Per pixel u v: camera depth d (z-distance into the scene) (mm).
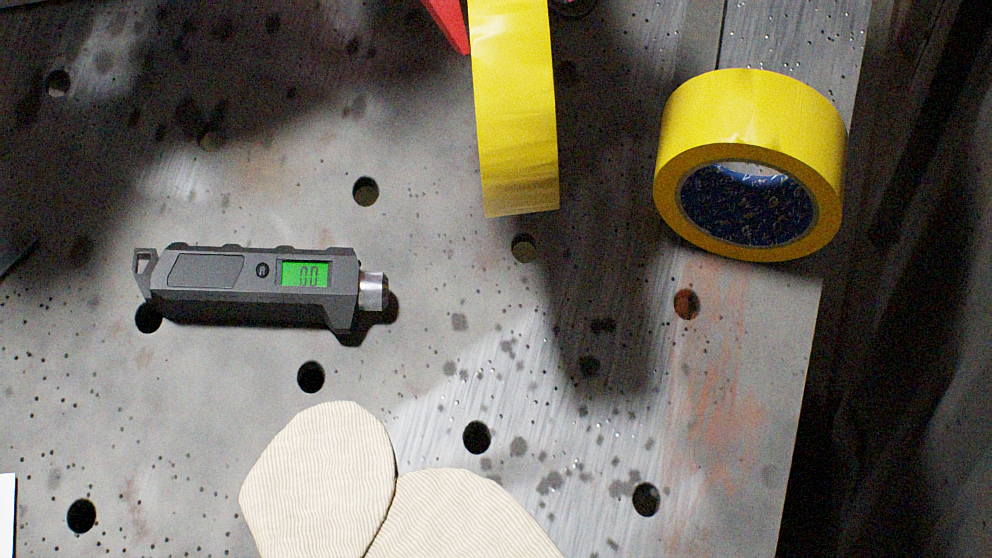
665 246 947
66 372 908
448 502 883
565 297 934
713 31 993
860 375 1693
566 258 943
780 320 932
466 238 945
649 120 977
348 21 996
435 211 951
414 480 887
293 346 918
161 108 970
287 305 904
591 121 976
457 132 970
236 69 982
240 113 971
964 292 1366
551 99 745
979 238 1362
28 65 978
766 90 859
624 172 964
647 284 938
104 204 947
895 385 1622
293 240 942
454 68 986
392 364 916
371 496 880
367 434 896
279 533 865
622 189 960
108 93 973
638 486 896
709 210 932
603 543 882
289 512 871
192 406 903
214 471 890
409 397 909
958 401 1168
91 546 873
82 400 903
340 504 878
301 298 901
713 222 932
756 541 885
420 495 884
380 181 957
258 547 867
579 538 882
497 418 906
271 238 942
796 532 1838
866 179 1973
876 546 1394
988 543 1103
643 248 946
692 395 914
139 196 949
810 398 1897
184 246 912
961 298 1374
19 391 904
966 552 1161
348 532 872
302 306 905
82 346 914
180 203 948
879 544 1387
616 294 935
